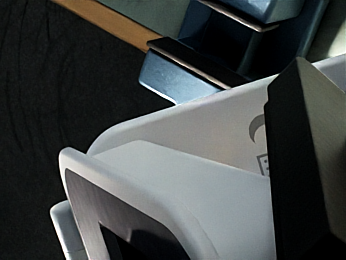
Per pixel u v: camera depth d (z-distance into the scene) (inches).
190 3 15.34
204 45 14.71
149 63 14.31
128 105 59.34
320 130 3.11
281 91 3.56
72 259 5.75
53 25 61.45
